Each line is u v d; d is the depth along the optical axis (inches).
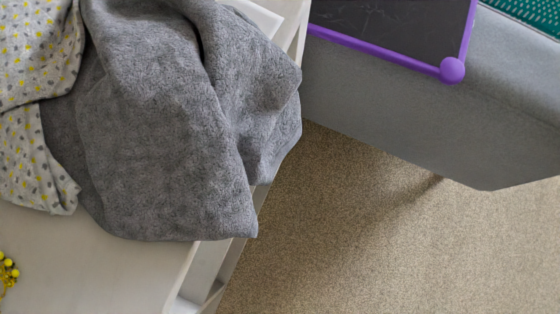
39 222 14.44
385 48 22.01
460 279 43.36
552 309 42.65
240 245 42.90
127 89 11.99
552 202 44.70
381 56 22.12
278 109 14.65
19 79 13.85
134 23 13.07
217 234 13.68
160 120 12.41
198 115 12.48
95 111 12.77
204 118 12.54
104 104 12.54
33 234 14.37
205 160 12.96
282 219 44.51
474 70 22.55
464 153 30.31
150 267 14.20
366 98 28.50
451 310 42.81
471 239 44.08
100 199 13.94
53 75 14.20
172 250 14.30
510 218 44.43
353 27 22.18
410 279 43.41
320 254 43.90
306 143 45.88
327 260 43.79
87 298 14.00
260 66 13.57
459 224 44.36
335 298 43.12
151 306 13.97
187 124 12.49
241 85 13.40
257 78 13.71
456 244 44.00
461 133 27.33
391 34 22.12
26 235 14.36
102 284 14.09
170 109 12.29
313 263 43.74
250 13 15.73
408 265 43.66
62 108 14.51
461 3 22.47
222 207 13.50
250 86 13.72
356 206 44.73
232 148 13.12
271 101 14.38
